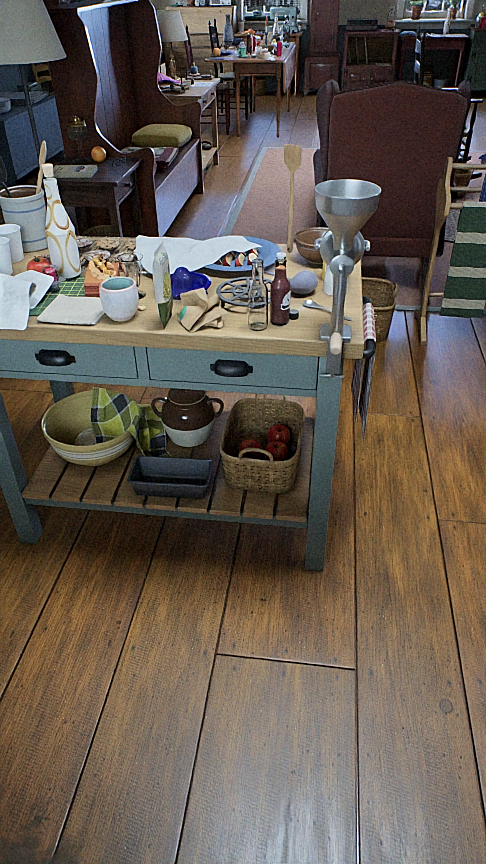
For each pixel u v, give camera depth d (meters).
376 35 8.203
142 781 1.470
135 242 1.838
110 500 1.895
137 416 1.983
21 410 2.701
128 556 2.027
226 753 1.519
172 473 1.969
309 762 1.500
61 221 1.602
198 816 1.409
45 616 1.846
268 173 5.626
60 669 1.706
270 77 9.068
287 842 1.365
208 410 2.042
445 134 2.894
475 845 1.355
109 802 1.434
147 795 1.445
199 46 8.490
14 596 1.906
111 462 2.038
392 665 1.703
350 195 1.296
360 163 3.039
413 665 1.702
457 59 8.541
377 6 8.388
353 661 1.714
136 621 1.828
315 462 1.696
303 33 8.685
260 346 1.442
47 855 1.351
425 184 3.073
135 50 4.614
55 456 2.067
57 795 1.448
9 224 1.801
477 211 2.706
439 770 1.481
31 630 1.809
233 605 1.868
